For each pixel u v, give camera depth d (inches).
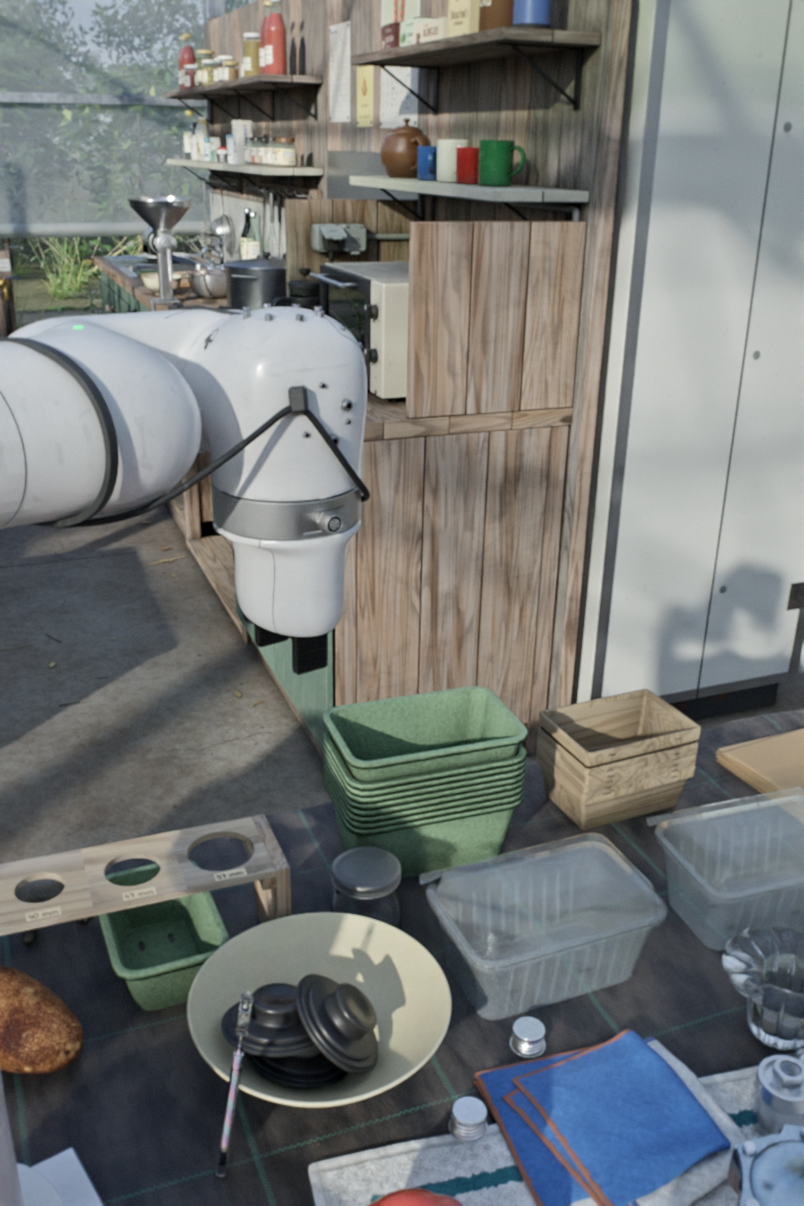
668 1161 29.13
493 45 87.67
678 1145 29.62
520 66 97.34
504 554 99.57
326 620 22.18
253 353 19.86
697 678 113.48
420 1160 29.82
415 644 99.65
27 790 102.18
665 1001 35.88
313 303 116.74
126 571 154.45
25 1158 29.78
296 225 117.13
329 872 41.99
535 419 95.53
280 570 21.66
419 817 40.05
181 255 211.70
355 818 39.42
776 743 50.49
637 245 92.11
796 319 101.11
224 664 127.68
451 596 99.15
